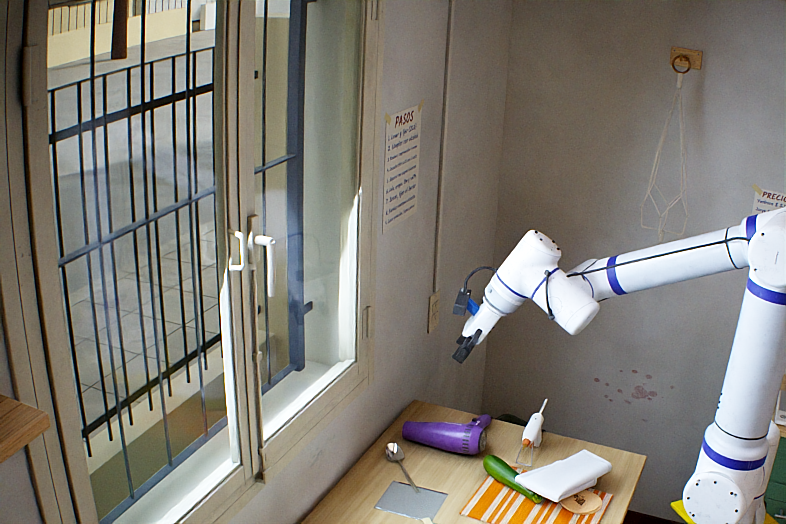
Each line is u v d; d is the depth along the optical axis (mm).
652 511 3349
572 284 2138
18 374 1127
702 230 2842
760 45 2518
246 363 1704
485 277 3123
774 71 2537
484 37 2585
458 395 3125
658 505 3329
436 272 2624
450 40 2316
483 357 3314
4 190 1022
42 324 1155
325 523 2108
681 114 2584
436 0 2195
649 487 3311
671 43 2623
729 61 2578
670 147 2767
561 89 2818
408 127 2224
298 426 1981
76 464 1277
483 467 2365
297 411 1975
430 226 2526
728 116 2654
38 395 1176
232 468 1758
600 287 2207
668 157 2784
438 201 2527
